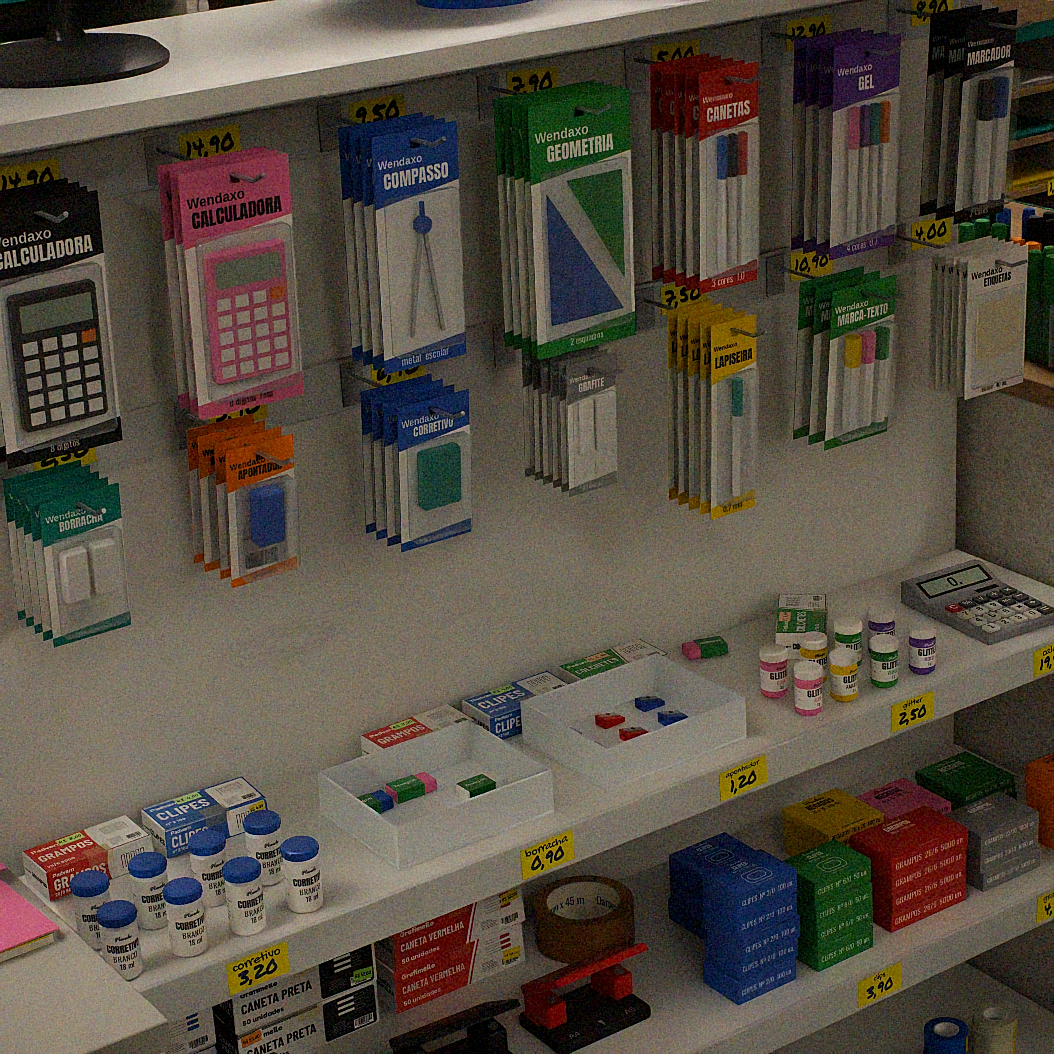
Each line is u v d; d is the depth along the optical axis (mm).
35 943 1820
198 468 2092
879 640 2426
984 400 2703
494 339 2307
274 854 2121
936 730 2839
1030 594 2637
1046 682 2735
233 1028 2279
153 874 2050
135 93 1893
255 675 2264
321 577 2277
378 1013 2368
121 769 2207
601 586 2480
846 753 2382
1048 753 2763
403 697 2371
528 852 2175
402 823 2132
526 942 2496
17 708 2128
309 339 2198
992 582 2638
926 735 2831
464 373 2300
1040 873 2568
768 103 2433
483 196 2265
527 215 2130
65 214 1814
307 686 2301
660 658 2433
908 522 2716
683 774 2287
